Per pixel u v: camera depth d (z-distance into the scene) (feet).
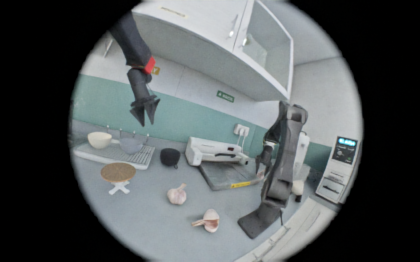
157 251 0.330
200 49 1.281
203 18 0.938
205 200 0.949
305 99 3.349
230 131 2.720
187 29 0.910
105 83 1.250
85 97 1.084
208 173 1.380
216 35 1.072
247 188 1.372
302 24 1.762
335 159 1.163
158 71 1.686
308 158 2.905
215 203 0.937
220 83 2.348
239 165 2.035
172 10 0.750
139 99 0.934
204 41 1.093
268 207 0.725
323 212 1.039
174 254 0.349
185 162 1.752
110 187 0.615
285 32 1.768
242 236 0.578
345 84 1.892
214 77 2.184
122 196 0.605
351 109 1.755
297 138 0.841
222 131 2.604
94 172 0.642
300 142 2.201
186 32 0.960
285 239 1.381
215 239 0.527
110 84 1.305
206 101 2.278
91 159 0.747
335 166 1.135
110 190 0.587
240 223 0.688
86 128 1.160
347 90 1.849
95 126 1.258
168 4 0.700
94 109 1.227
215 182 1.187
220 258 0.382
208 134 2.439
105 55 1.093
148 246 0.338
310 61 3.076
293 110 0.908
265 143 1.785
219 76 2.073
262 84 1.859
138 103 0.913
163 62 1.695
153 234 0.432
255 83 1.919
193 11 0.857
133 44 0.540
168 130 2.002
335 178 1.075
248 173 1.708
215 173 1.434
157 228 0.488
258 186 1.486
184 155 2.068
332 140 2.272
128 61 0.749
